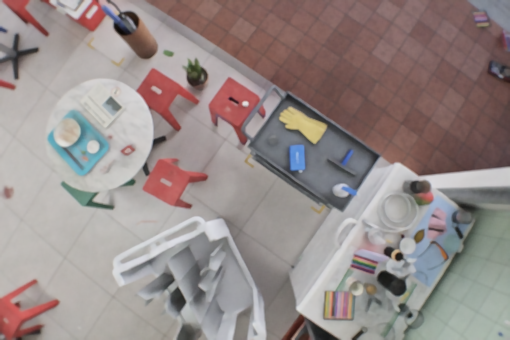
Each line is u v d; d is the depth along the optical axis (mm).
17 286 2620
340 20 2802
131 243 2652
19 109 2747
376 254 1708
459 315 1536
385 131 2722
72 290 2620
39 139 2724
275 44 2785
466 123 2728
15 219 2667
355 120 2730
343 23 2799
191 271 2173
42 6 2828
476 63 2772
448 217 1821
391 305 1780
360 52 2778
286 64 2770
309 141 1899
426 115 2733
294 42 2785
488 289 1466
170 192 2226
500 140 2716
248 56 2775
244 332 2594
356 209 2025
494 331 1264
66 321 2599
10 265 2635
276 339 2589
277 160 1890
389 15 2806
